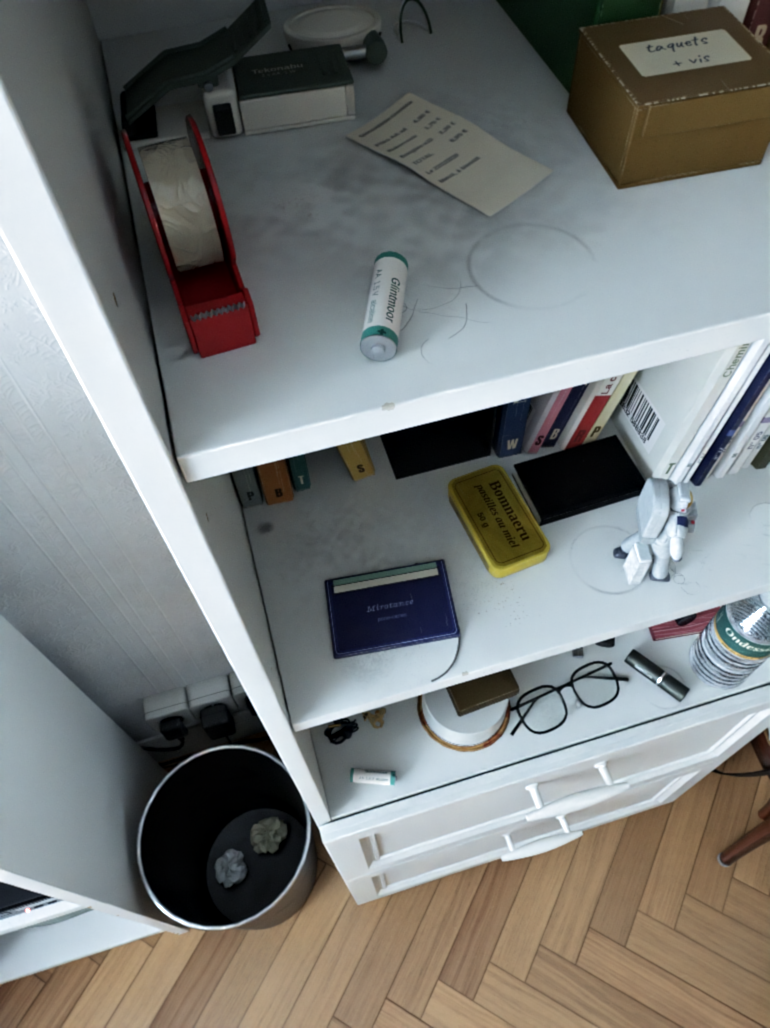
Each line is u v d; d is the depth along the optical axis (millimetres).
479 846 1194
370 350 297
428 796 820
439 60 423
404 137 381
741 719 948
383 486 656
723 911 1320
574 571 607
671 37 351
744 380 540
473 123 389
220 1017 1259
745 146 353
